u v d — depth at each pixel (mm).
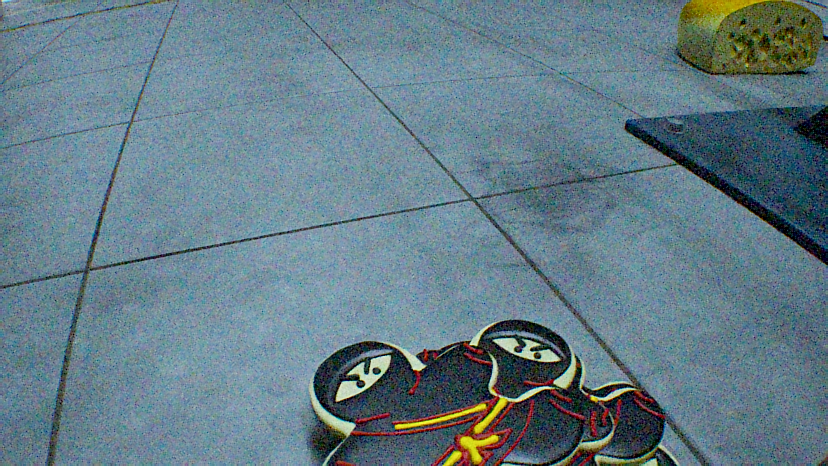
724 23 774
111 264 331
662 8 1530
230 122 547
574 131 548
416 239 366
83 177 438
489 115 576
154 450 214
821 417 229
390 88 649
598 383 258
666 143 504
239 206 398
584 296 318
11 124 566
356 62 753
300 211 394
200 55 806
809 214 392
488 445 188
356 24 1001
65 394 235
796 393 245
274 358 268
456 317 300
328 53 799
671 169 480
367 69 721
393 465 181
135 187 422
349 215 391
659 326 294
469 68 739
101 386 242
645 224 392
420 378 217
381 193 420
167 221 378
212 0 1360
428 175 448
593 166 476
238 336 281
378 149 491
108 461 206
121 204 398
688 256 356
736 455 216
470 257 350
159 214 386
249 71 716
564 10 1275
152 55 824
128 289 309
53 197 406
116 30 1057
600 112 605
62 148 496
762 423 230
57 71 776
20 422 215
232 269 331
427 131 531
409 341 283
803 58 911
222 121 550
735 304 311
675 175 469
